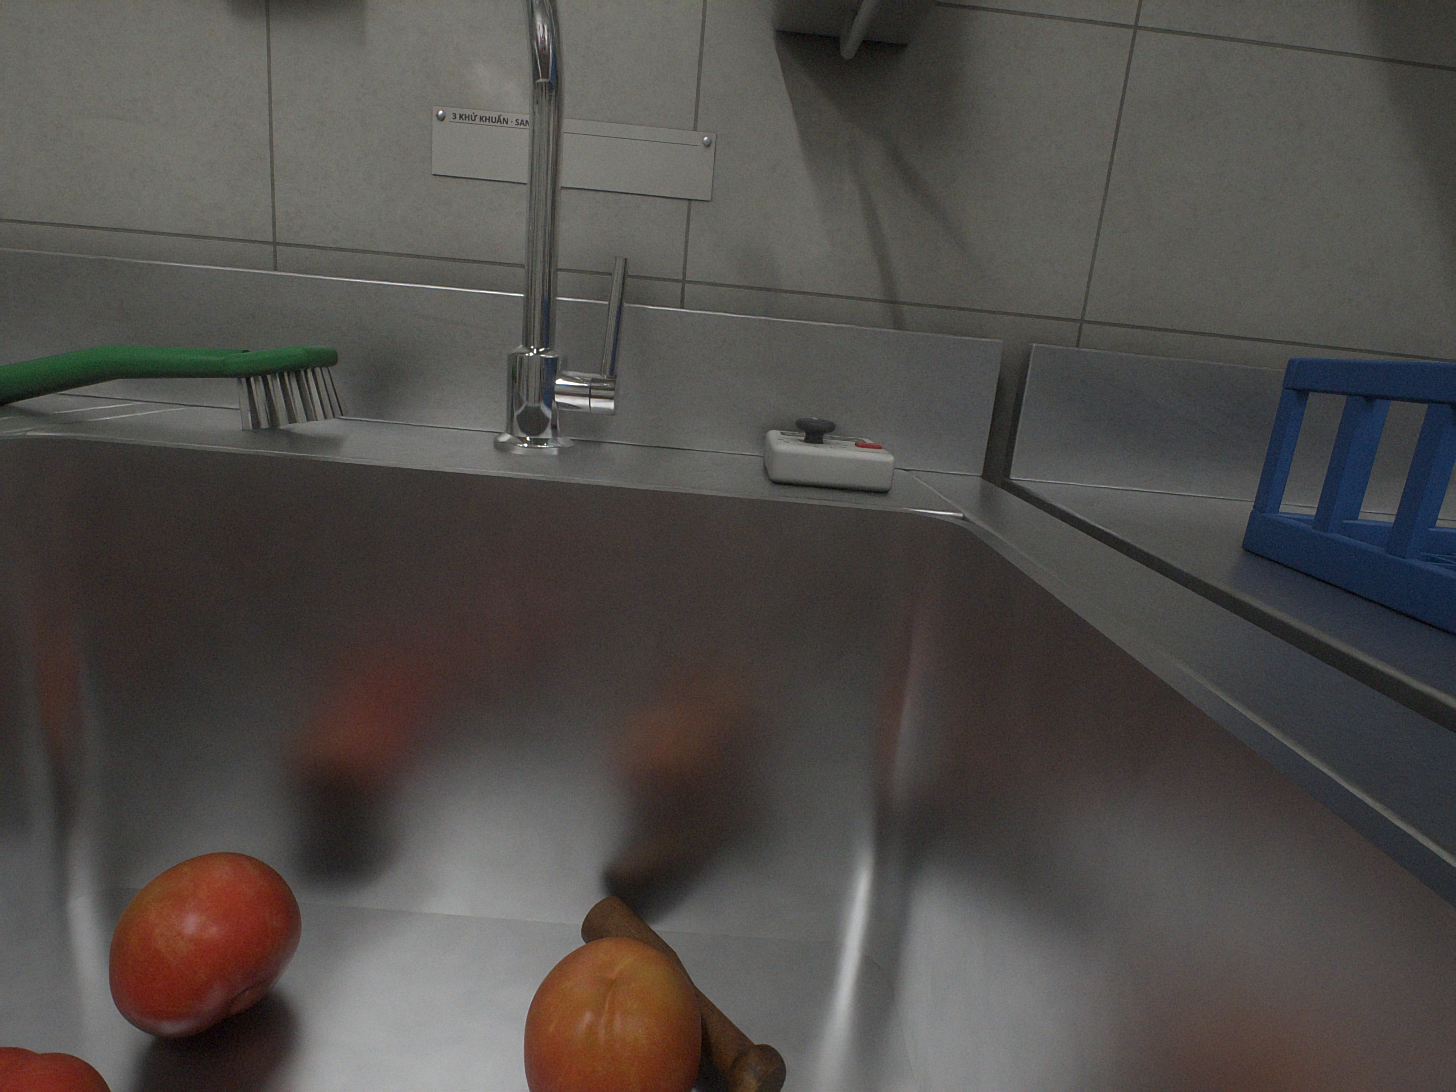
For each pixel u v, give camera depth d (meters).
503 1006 0.425
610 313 0.496
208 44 0.538
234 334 0.559
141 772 0.463
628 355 0.565
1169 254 0.579
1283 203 0.571
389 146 0.556
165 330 0.558
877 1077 0.404
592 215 0.568
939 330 0.590
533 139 0.467
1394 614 0.313
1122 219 0.572
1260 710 0.206
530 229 0.480
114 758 0.460
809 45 0.543
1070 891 0.263
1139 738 0.231
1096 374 0.572
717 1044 0.389
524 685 0.451
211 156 0.556
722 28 0.540
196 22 0.535
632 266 0.577
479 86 0.547
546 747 0.461
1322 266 0.581
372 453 0.450
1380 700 0.220
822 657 0.449
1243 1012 0.178
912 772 0.447
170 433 0.454
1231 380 0.573
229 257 0.573
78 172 0.557
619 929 0.448
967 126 0.556
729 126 0.555
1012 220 0.572
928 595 0.429
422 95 0.548
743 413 0.576
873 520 0.430
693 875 0.483
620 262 0.489
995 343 0.566
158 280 0.549
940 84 0.550
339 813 0.470
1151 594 0.309
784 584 0.438
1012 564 0.339
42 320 0.555
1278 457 0.393
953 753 0.392
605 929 0.451
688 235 0.572
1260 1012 0.173
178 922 0.364
